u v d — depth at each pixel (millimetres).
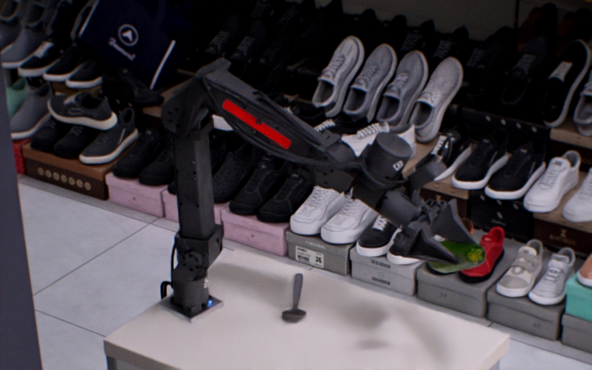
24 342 2204
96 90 4818
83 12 5099
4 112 2012
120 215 4450
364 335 2299
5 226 2087
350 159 2141
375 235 3981
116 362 2322
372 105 4448
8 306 2146
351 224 4033
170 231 4347
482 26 4852
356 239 4057
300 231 4066
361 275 4040
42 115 4774
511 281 3746
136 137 4655
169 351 2269
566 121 4229
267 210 4133
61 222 4417
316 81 4624
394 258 3912
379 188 2113
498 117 4274
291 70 4667
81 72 4814
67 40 5026
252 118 2128
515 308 3764
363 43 4786
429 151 4303
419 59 4391
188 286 2331
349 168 2137
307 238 4086
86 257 4212
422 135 4315
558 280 3739
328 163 2039
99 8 4741
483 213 4084
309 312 2366
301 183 4199
